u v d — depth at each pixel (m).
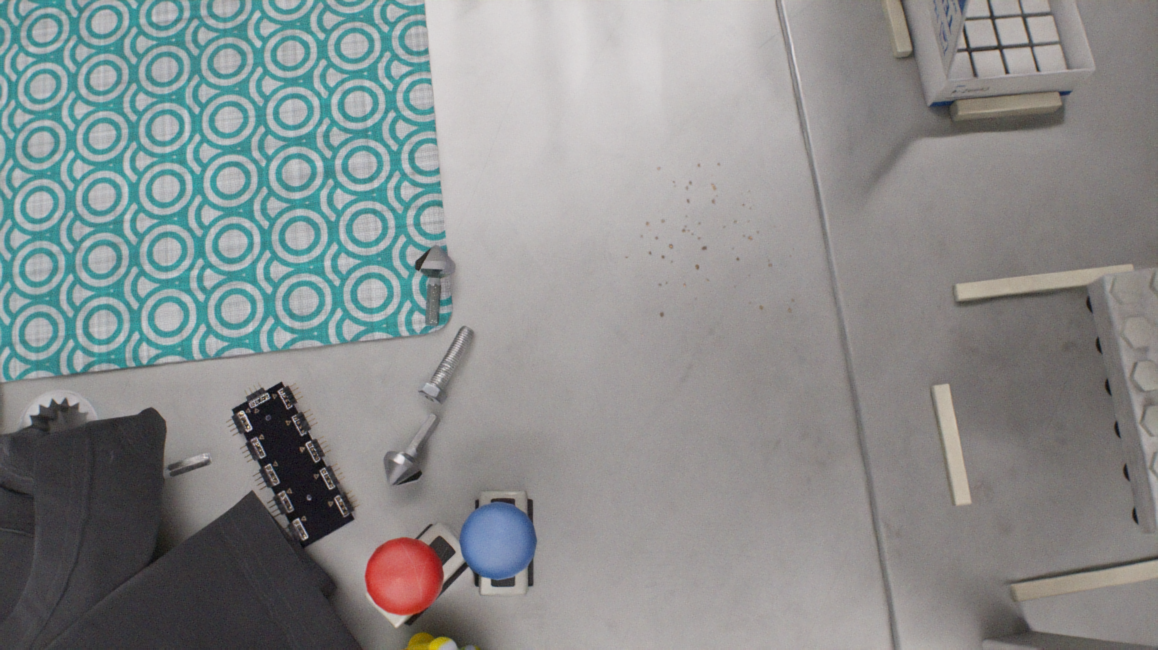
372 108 0.529
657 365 0.501
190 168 0.520
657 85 0.535
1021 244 0.509
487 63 0.537
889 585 0.471
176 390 0.496
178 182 0.519
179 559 0.451
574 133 0.529
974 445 0.485
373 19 0.541
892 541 0.474
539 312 0.507
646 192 0.522
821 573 0.479
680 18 0.545
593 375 0.500
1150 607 0.468
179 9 0.542
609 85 0.535
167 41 0.537
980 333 0.498
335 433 0.492
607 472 0.489
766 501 0.486
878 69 0.530
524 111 0.531
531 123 0.530
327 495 0.481
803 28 0.535
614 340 0.504
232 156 0.522
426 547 0.403
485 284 0.510
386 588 0.394
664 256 0.514
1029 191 0.516
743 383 0.499
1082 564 0.472
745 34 0.543
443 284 0.507
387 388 0.497
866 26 0.536
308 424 0.487
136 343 0.499
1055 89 0.519
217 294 0.505
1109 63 0.533
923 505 0.478
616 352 0.502
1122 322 0.385
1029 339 0.498
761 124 0.531
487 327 0.505
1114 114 0.526
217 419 0.493
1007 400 0.490
